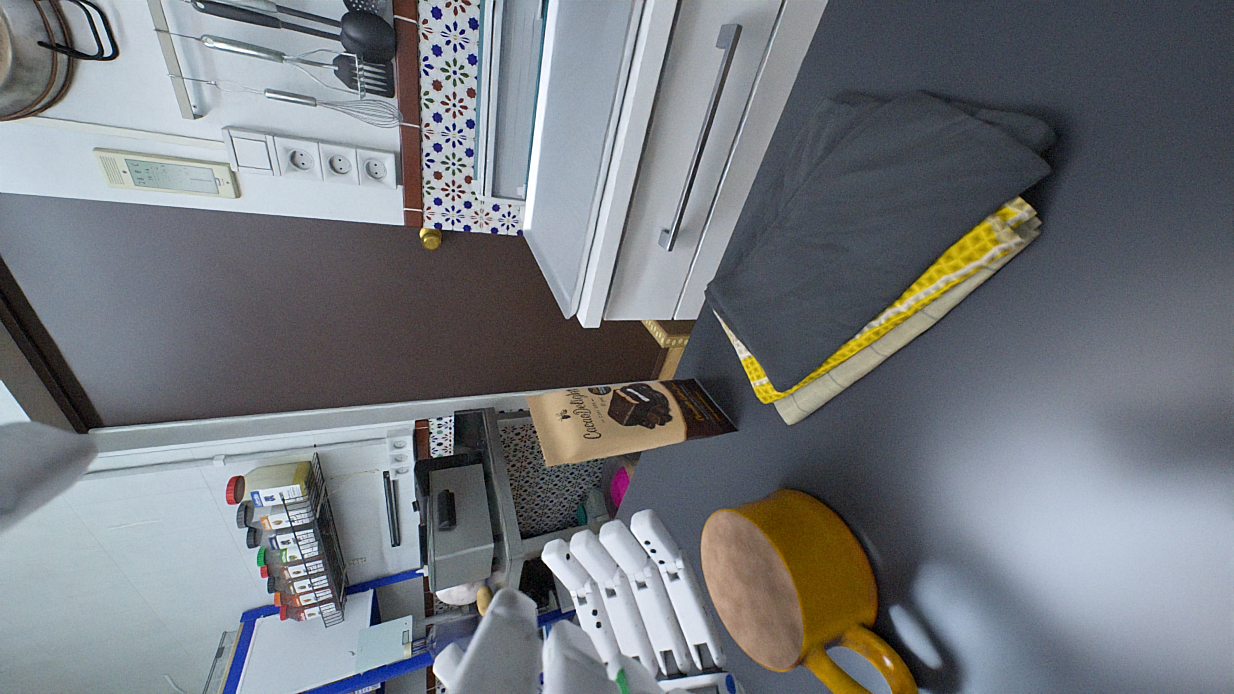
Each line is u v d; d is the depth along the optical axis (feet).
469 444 5.037
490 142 2.801
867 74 0.800
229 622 5.367
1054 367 0.570
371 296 3.957
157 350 3.537
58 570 4.025
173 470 3.880
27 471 0.193
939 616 0.707
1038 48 0.578
